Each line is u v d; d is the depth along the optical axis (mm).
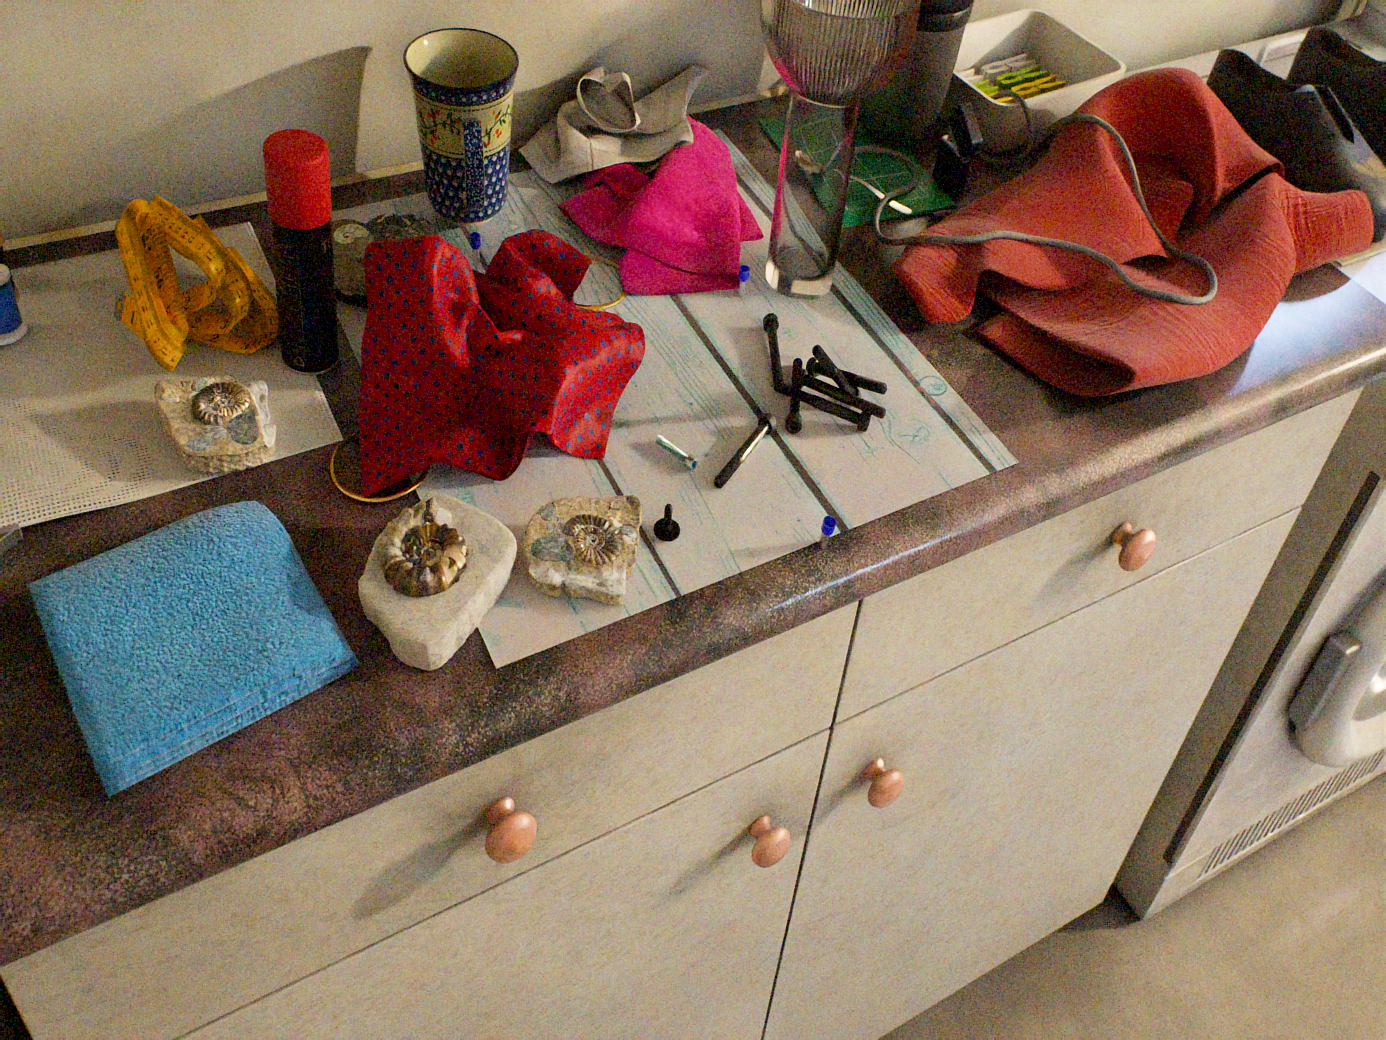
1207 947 1713
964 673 1049
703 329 977
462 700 716
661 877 978
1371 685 1659
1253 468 1111
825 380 948
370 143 1067
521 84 1109
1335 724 1462
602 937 984
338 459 840
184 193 1010
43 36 896
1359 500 1253
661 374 934
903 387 952
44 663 705
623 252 1038
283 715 697
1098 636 1148
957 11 1107
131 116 956
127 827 642
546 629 756
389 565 730
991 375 975
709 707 871
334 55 1008
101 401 853
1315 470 1185
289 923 763
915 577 916
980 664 1055
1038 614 1057
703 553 812
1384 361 1059
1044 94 1197
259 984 783
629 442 878
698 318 986
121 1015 731
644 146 1135
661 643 763
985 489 884
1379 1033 1654
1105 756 1339
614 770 854
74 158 952
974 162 1203
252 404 838
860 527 845
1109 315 998
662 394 918
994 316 1030
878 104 1167
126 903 637
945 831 1227
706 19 1170
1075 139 1101
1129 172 1134
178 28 937
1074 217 1065
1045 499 897
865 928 1265
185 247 847
